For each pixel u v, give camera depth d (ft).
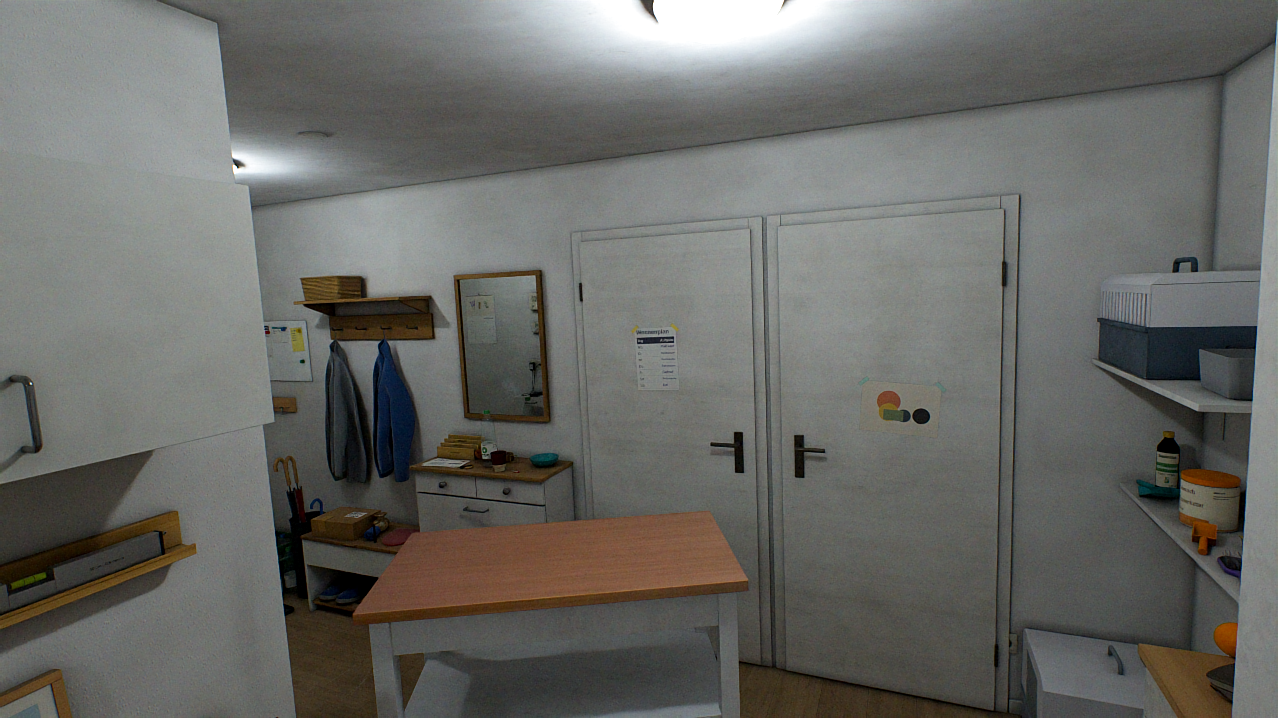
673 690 6.679
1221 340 5.581
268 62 5.205
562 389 10.393
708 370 9.259
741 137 8.577
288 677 4.974
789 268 8.626
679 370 9.438
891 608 8.640
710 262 9.051
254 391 3.702
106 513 3.838
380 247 11.551
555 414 10.505
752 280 8.891
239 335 3.617
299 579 12.315
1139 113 7.023
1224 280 5.523
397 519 12.207
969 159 7.720
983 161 7.664
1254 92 6.107
